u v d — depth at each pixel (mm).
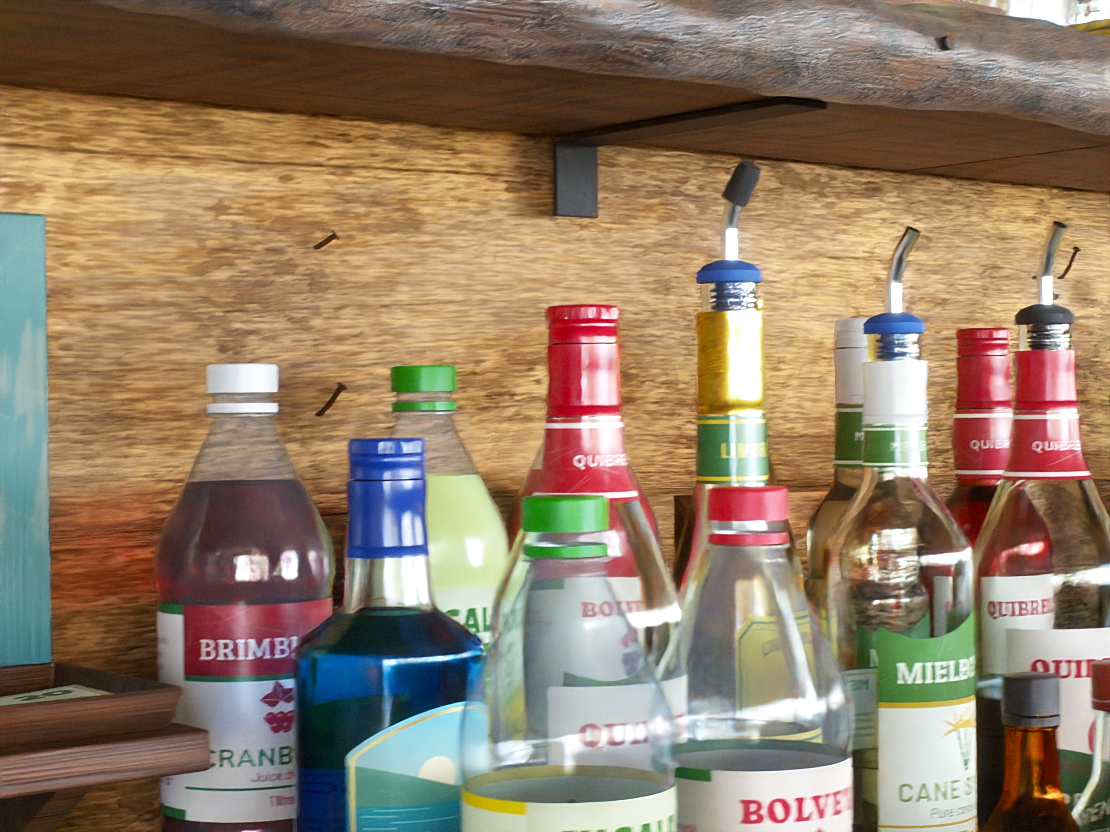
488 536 973
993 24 986
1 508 876
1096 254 1448
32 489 885
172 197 981
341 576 1051
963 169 1290
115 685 829
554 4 791
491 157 1110
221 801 889
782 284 1244
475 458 1097
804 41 890
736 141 1142
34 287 887
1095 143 1169
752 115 1014
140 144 971
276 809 893
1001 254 1387
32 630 885
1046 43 1005
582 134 1091
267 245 1015
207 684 891
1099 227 1455
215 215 996
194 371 984
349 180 1048
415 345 1072
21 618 881
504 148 1115
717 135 1116
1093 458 1442
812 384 1256
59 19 766
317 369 1030
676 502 1220
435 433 1070
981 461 1228
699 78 877
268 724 892
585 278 1144
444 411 1074
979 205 1368
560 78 919
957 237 1353
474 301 1095
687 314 1192
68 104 951
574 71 900
